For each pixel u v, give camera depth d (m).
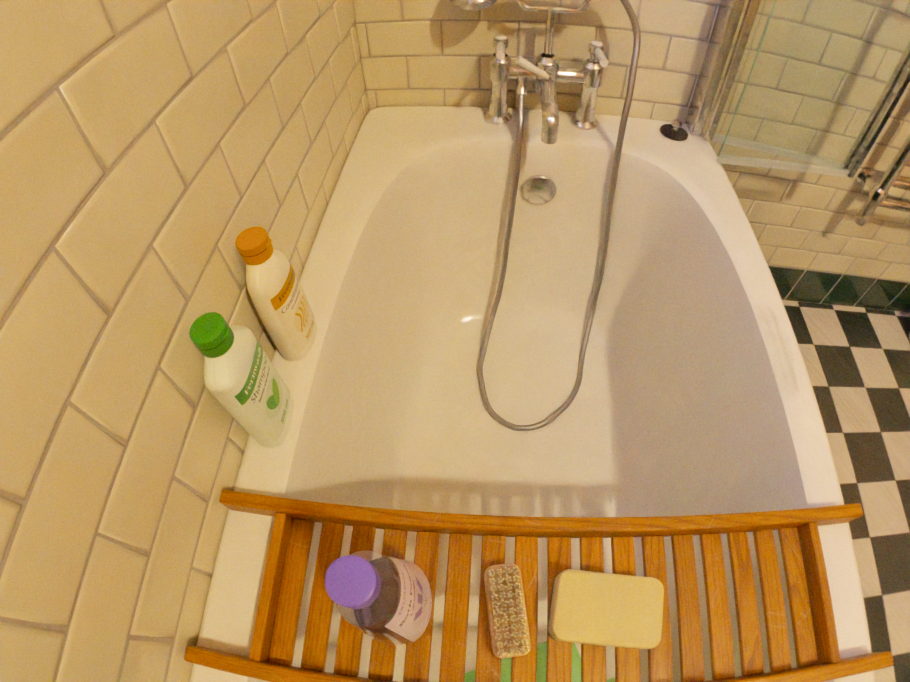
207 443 0.463
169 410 0.397
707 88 0.809
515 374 1.085
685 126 0.925
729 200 0.779
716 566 0.432
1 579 0.207
